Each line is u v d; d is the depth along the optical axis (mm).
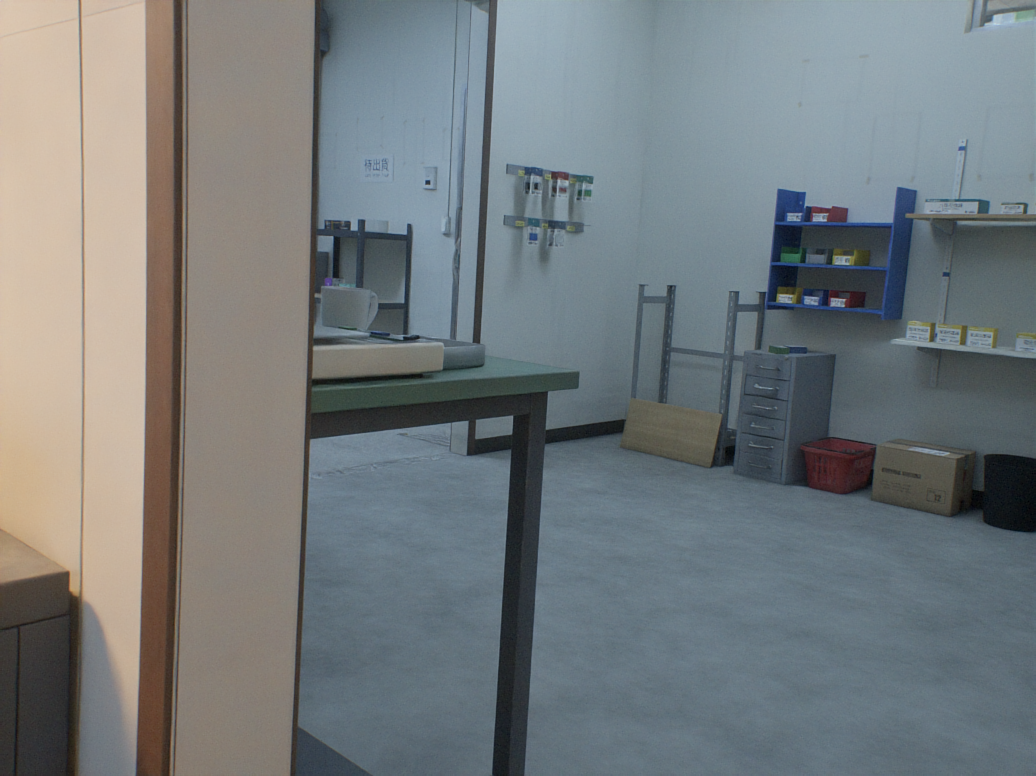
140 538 870
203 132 794
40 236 988
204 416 825
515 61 4757
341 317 1640
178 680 841
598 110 5251
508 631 1571
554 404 5295
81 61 905
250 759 905
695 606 2923
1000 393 4340
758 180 5101
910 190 4497
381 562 3151
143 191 834
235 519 859
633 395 5343
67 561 981
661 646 2606
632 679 2393
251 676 893
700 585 3115
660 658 2528
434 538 3439
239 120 816
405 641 2538
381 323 7355
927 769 2066
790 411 4589
